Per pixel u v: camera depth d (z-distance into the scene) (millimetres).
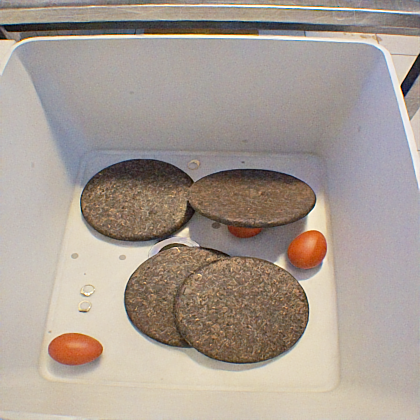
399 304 467
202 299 649
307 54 585
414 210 452
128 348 658
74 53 594
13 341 571
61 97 685
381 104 554
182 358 650
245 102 691
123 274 718
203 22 602
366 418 373
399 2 543
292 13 545
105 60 607
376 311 527
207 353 621
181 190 770
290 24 600
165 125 757
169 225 735
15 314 581
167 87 662
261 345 630
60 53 594
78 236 753
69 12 550
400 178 491
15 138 581
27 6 547
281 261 727
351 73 615
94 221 736
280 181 758
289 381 631
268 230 755
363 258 589
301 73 622
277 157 830
